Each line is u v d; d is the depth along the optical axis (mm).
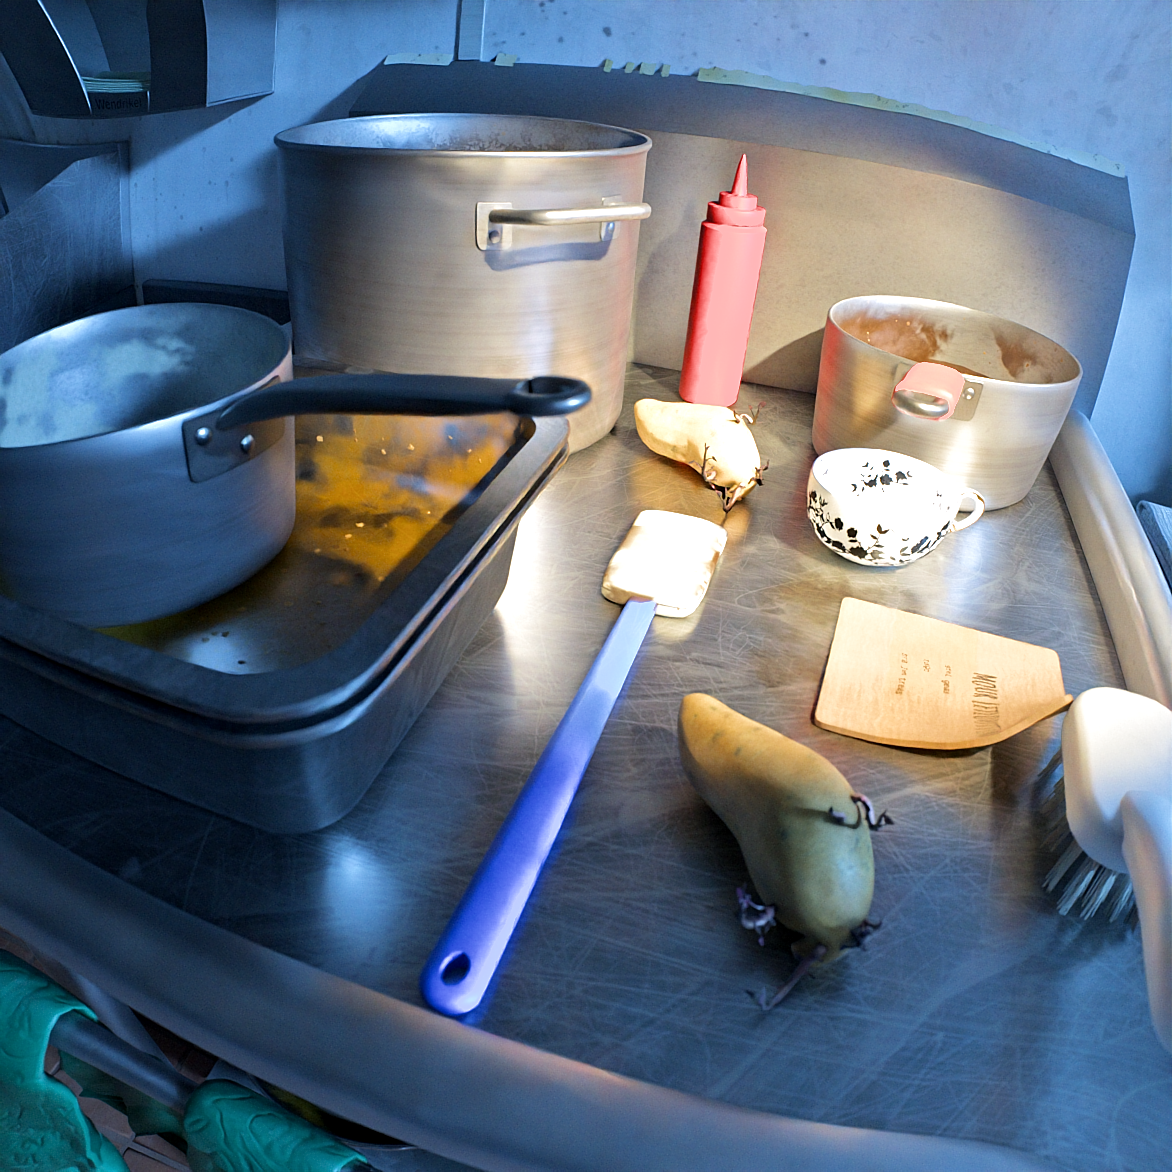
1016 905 330
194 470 330
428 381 299
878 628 478
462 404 280
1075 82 621
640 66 739
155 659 256
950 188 661
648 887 330
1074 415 715
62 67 754
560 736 379
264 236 946
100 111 769
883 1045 279
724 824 359
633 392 764
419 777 368
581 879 331
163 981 243
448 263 517
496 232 509
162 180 937
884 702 425
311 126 618
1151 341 726
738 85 718
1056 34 607
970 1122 249
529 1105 225
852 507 500
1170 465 784
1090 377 707
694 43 713
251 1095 343
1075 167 653
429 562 312
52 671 262
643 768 382
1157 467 791
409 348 550
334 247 528
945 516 500
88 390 436
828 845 297
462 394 283
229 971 249
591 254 556
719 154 703
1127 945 309
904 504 573
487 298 534
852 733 405
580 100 731
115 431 301
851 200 692
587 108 726
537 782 356
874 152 673
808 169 689
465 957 291
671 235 753
